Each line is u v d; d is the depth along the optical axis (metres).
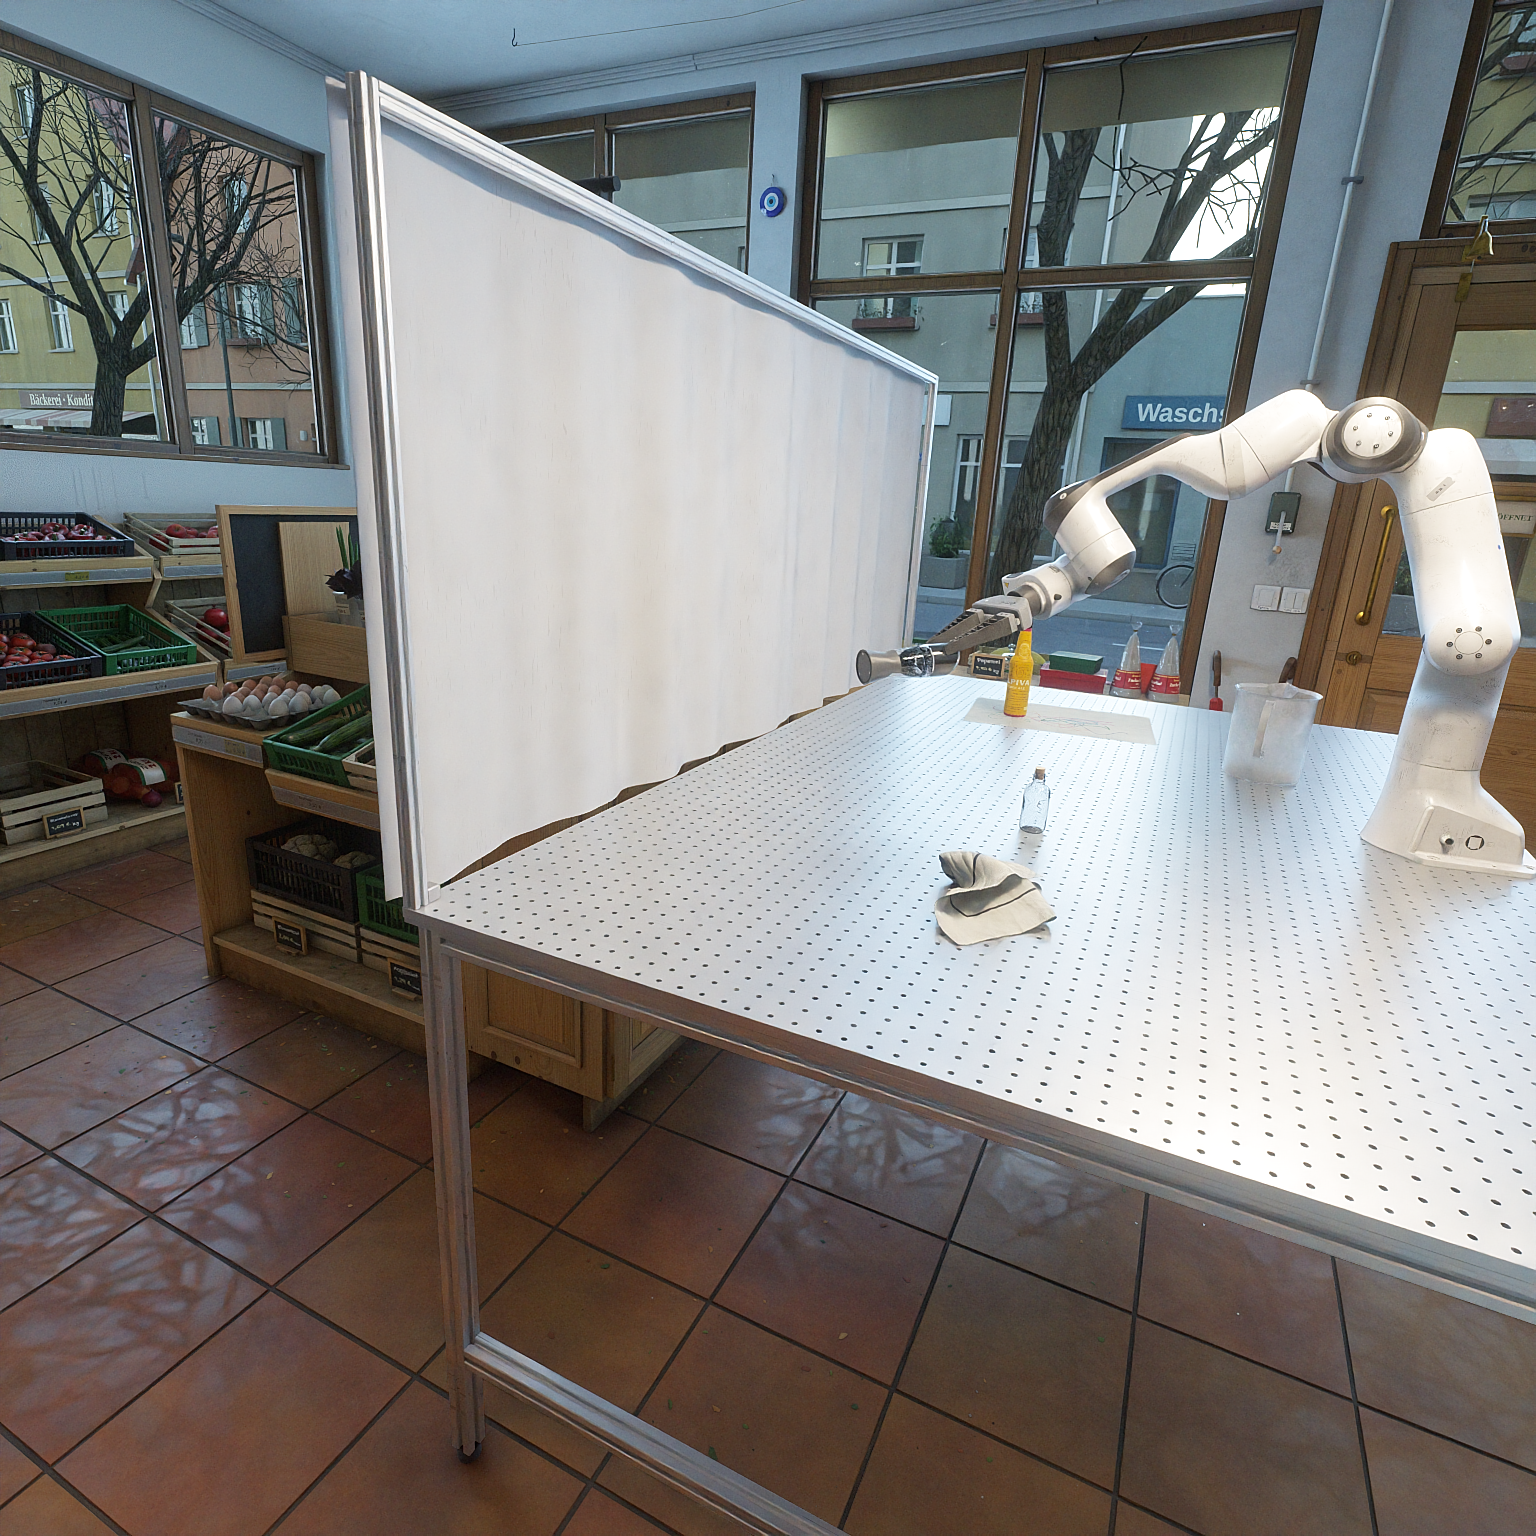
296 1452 1.264
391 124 0.857
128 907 2.780
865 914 1.066
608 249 1.177
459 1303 1.174
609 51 3.651
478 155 0.915
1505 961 1.039
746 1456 1.293
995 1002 0.891
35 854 2.896
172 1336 1.422
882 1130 1.980
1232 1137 0.715
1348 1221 0.648
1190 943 1.039
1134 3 3.000
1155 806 1.527
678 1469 1.064
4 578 2.908
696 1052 2.219
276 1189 1.724
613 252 1.189
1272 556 3.201
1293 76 2.921
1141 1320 1.548
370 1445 1.279
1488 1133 0.737
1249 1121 0.735
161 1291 1.498
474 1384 1.239
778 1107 2.036
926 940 1.011
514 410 1.089
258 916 2.442
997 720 2.084
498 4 3.340
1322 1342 1.525
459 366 0.993
